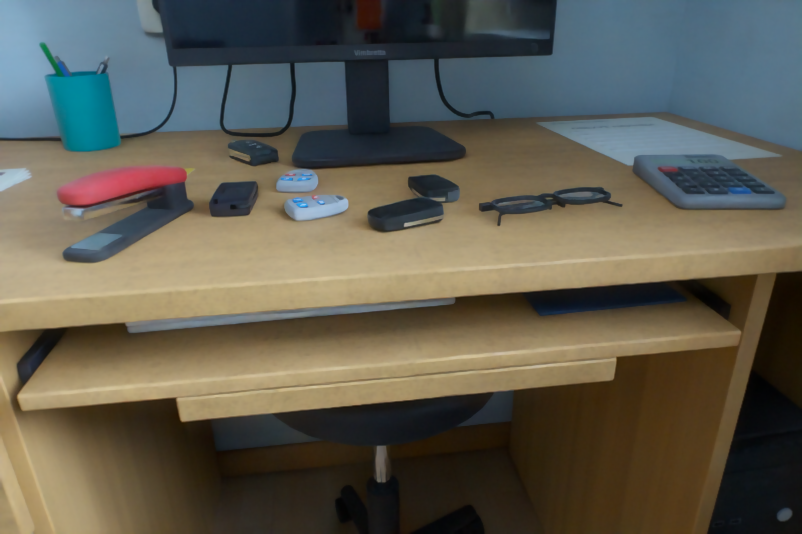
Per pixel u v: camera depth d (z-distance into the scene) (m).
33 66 0.924
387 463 0.866
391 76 1.004
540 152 0.786
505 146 0.822
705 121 0.992
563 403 0.990
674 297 0.574
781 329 0.801
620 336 0.514
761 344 0.841
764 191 0.559
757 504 0.731
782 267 0.482
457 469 1.286
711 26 0.961
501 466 1.293
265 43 0.742
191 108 0.981
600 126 0.939
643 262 0.462
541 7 0.782
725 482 0.704
